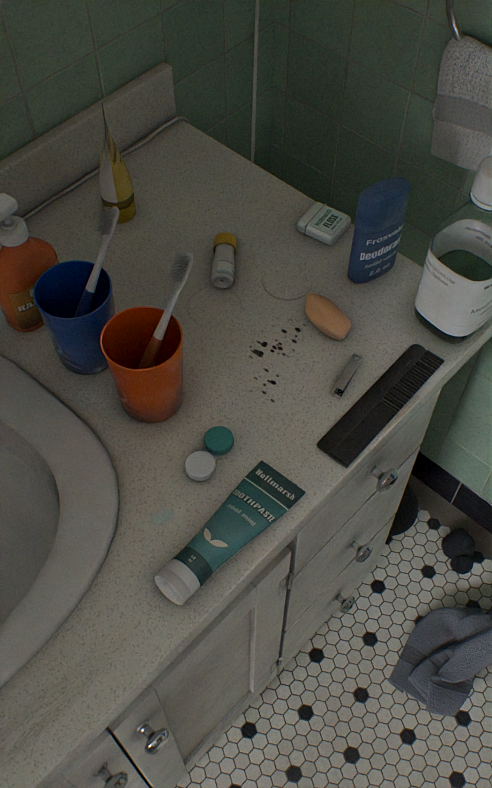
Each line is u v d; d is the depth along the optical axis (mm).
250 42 1167
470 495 1628
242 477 801
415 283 938
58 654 707
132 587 740
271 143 1368
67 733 670
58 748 664
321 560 1095
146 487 796
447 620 1539
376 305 920
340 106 1198
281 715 1475
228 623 915
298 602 1152
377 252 900
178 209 1010
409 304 920
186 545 734
